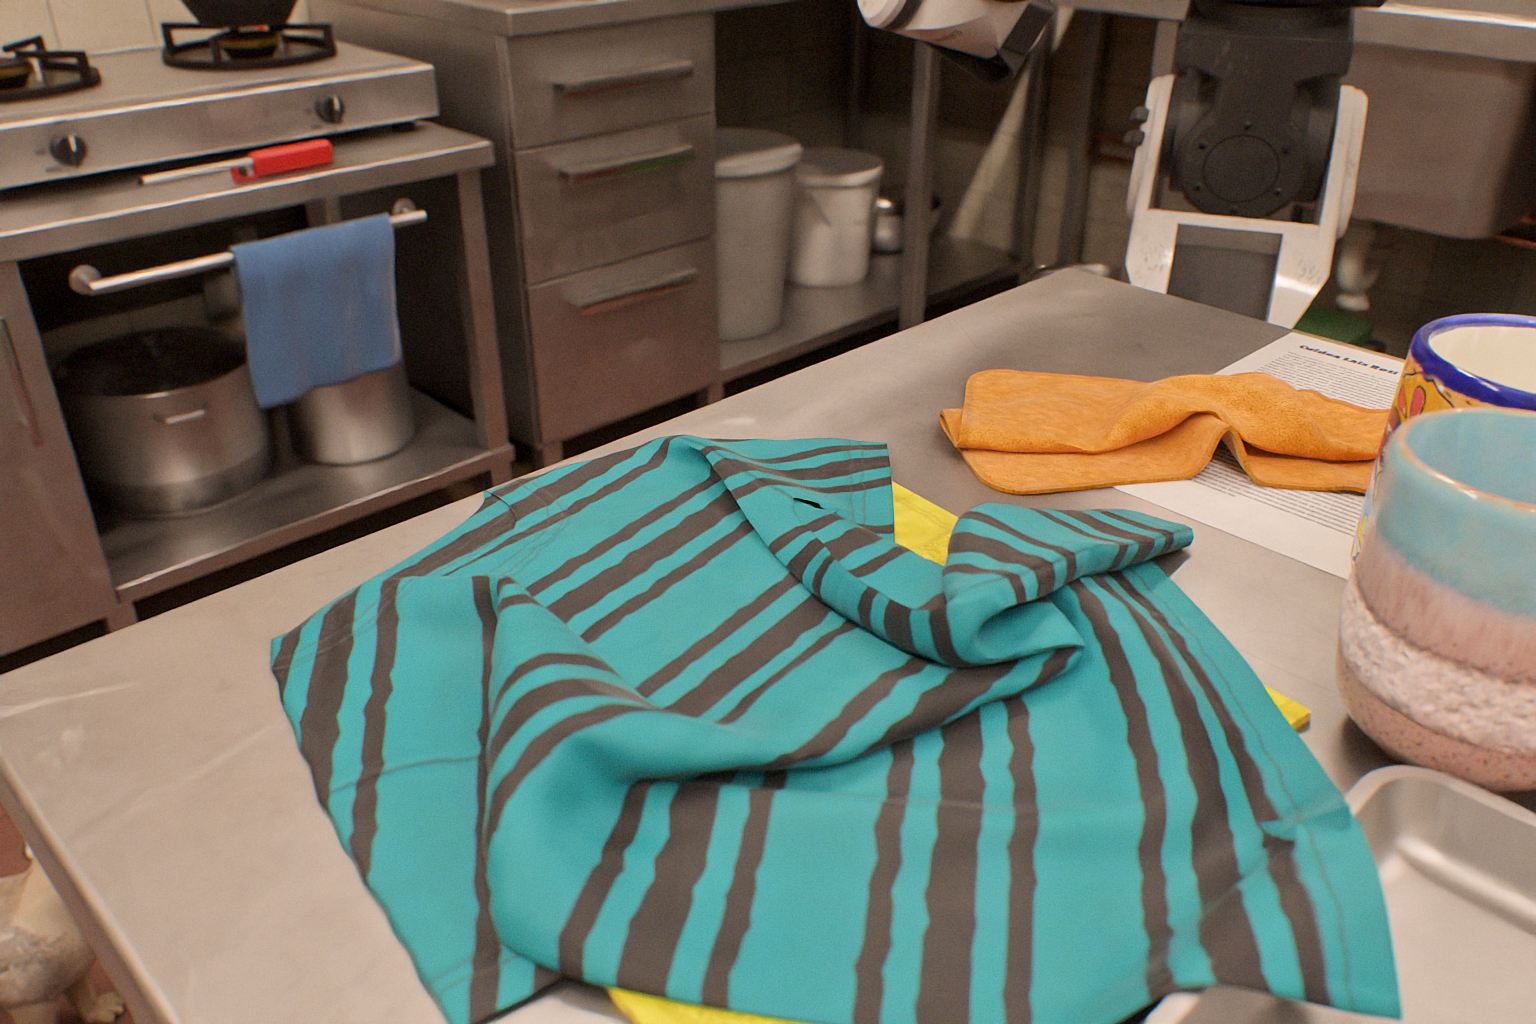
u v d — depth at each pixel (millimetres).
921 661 415
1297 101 1030
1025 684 410
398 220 1787
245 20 1871
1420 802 354
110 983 1398
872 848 347
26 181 1594
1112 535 481
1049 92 2904
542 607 416
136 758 397
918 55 2369
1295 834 327
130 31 2102
